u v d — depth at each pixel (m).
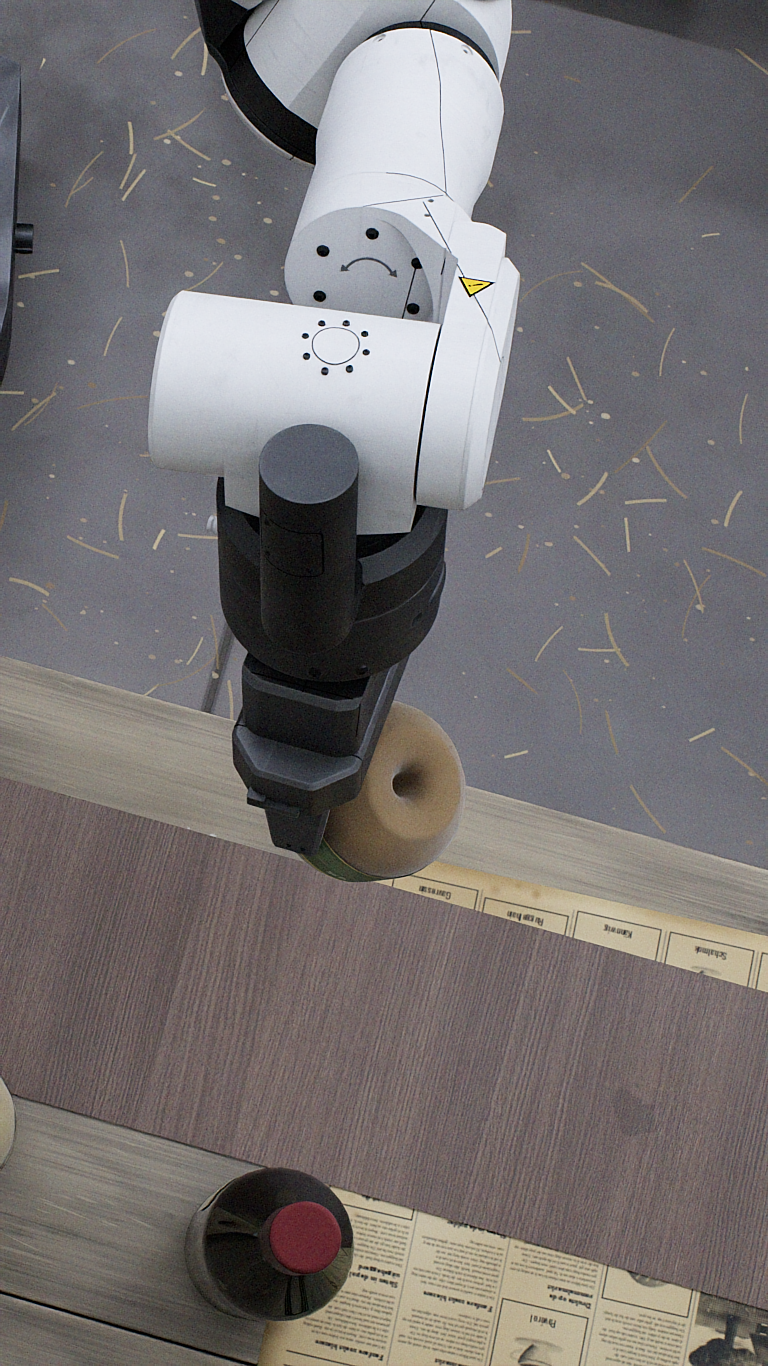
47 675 1.497
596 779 2.362
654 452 2.417
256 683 1.058
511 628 2.386
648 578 2.396
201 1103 1.452
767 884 1.478
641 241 2.455
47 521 2.402
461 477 0.925
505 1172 1.447
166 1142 1.450
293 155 1.142
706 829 2.354
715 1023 1.462
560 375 2.430
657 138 2.473
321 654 1.019
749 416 2.424
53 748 1.490
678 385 2.429
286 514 0.903
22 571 2.393
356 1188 1.445
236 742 1.090
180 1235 1.441
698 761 2.365
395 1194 1.444
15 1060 1.456
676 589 2.394
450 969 1.467
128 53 2.485
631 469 2.414
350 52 1.100
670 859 1.481
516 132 2.473
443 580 1.027
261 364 0.928
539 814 1.485
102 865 1.476
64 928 1.470
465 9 1.074
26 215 2.455
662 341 2.437
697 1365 1.430
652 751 2.367
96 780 1.487
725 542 2.402
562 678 2.378
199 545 2.399
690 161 2.469
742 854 2.350
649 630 2.387
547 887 1.477
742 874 1.479
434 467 0.925
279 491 0.898
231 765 1.489
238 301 0.948
